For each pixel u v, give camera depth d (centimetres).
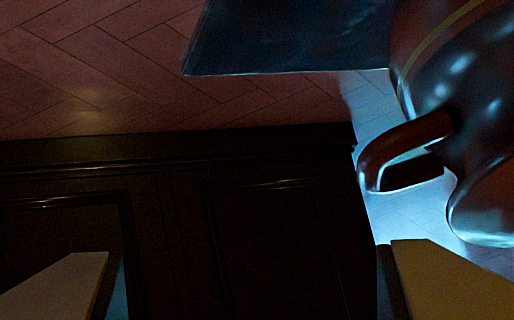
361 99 331.3
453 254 14.8
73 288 14.3
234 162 327.5
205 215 316.6
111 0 254.1
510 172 50.6
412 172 58.6
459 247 495.1
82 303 13.8
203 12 64.6
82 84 287.1
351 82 319.4
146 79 291.9
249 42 67.7
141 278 300.4
